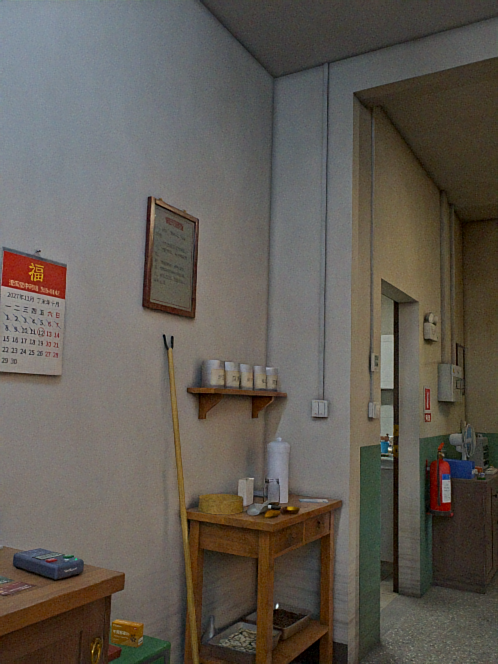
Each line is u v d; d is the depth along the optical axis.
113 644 1.873
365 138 3.457
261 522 2.411
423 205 4.624
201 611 2.589
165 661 1.878
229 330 3.033
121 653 1.808
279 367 3.325
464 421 5.625
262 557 2.423
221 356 2.960
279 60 3.381
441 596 4.195
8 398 1.877
